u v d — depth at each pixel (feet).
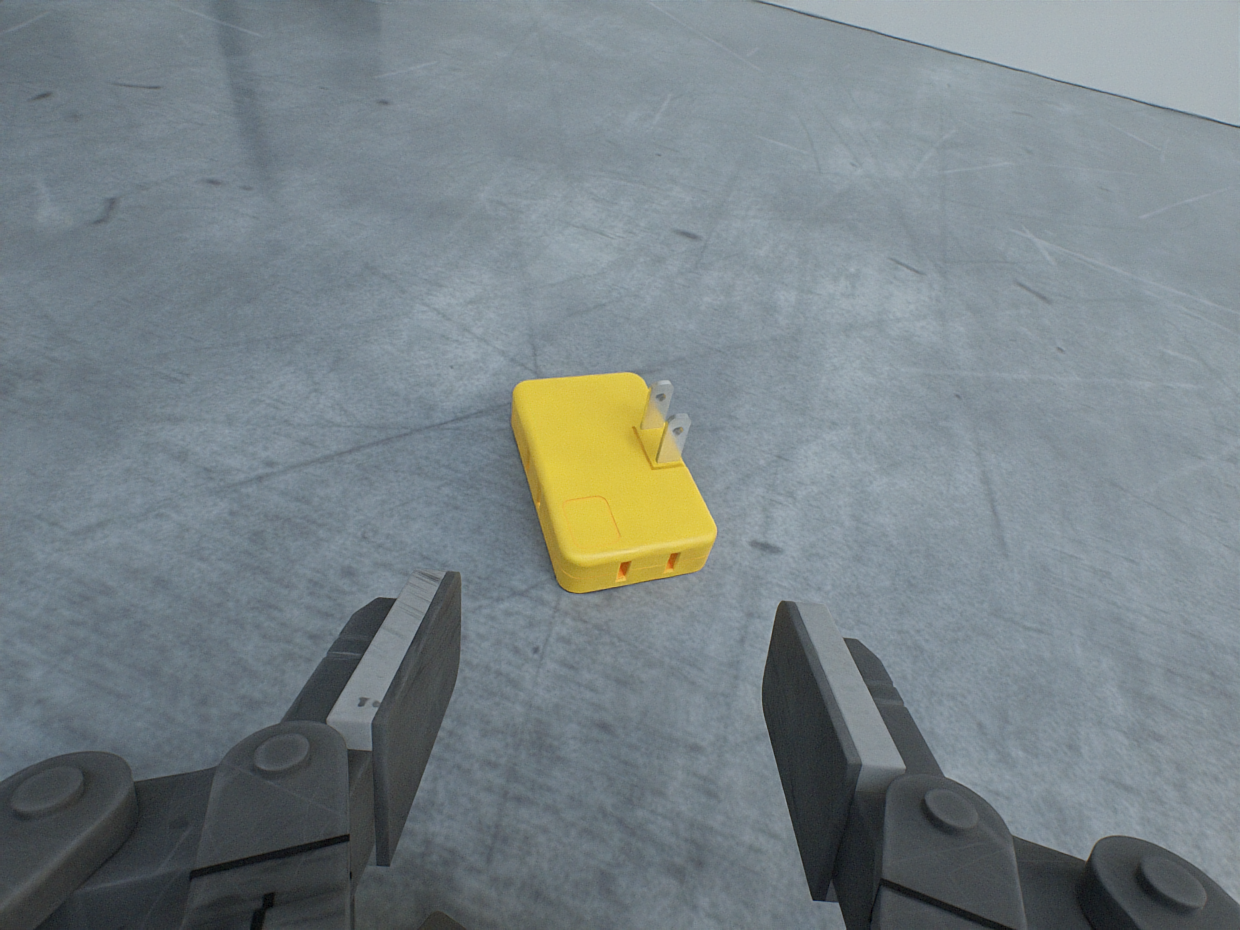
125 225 0.792
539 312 0.801
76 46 1.096
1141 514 0.719
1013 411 0.811
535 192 1.004
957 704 0.532
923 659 0.556
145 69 1.079
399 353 0.714
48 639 0.461
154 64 1.097
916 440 0.746
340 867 0.197
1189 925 0.206
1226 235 1.304
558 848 0.422
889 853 0.219
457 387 0.692
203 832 0.204
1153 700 0.563
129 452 0.575
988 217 1.195
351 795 0.240
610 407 0.634
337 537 0.549
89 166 0.865
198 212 0.833
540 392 0.634
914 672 0.546
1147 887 0.214
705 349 0.802
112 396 0.614
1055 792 0.496
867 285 0.966
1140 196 1.381
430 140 1.067
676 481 0.583
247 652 0.475
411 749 0.297
